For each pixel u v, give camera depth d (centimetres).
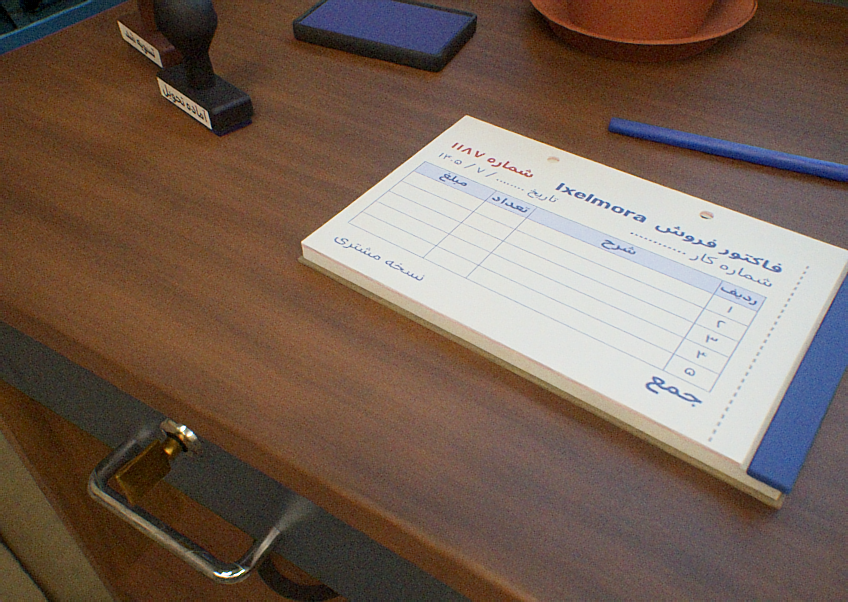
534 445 27.6
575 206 35.9
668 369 28.8
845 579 24.3
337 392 29.3
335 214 37.2
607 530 25.3
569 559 24.6
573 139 42.0
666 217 35.3
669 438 27.3
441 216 35.4
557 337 29.9
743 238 34.3
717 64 47.9
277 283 33.7
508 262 33.1
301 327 31.8
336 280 33.8
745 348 29.6
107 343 31.1
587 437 27.9
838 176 38.8
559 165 38.3
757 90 45.7
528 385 29.6
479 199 36.3
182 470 40.4
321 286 33.6
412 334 31.5
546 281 32.2
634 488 26.4
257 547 37.1
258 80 46.4
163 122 42.9
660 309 31.1
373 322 32.0
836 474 27.0
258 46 49.5
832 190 38.7
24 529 82.7
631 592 23.9
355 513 26.8
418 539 25.3
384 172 39.8
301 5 53.8
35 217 36.8
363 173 39.7
